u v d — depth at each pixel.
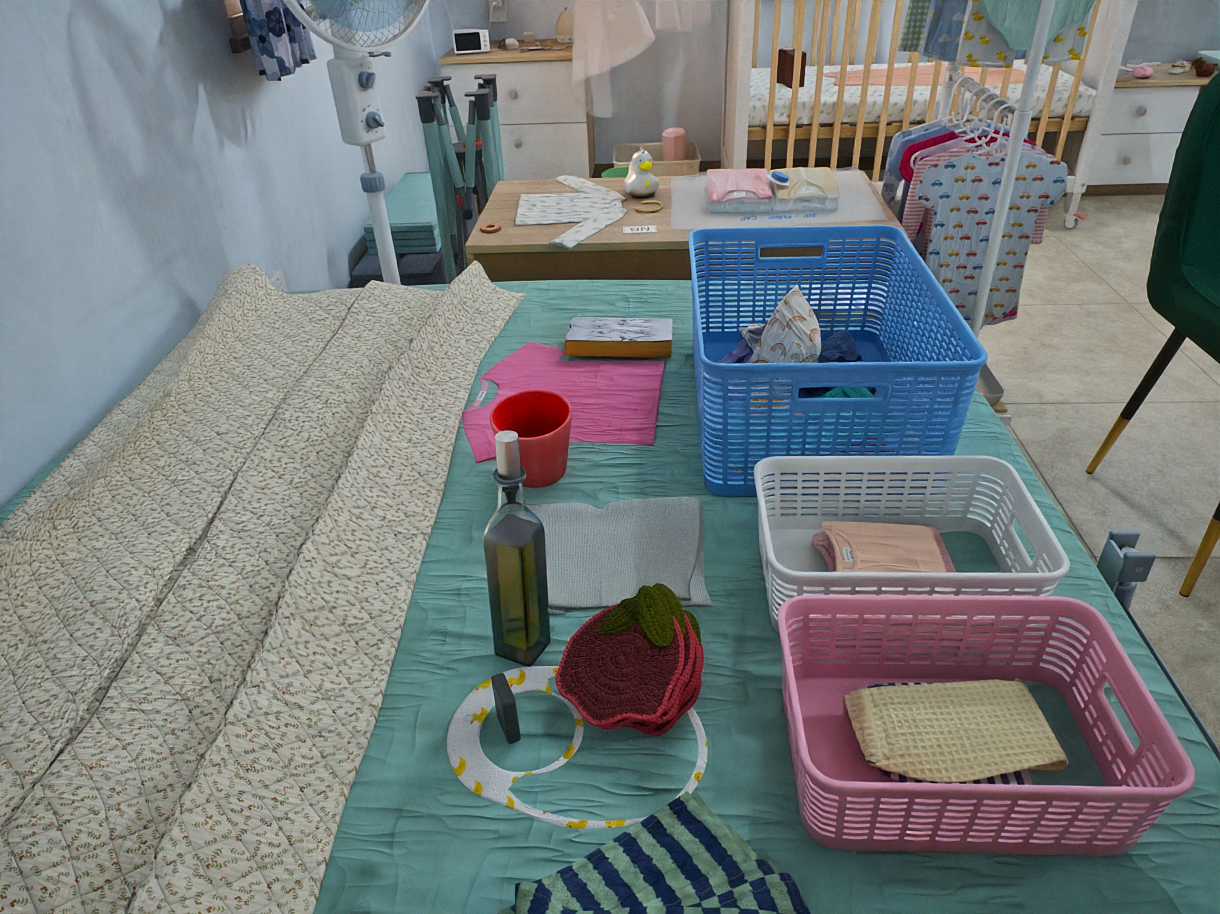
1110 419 2.113
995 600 0.778
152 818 0.725
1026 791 0.617
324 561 0.952
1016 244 1.780
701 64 3.566
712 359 1.396
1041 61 1.513
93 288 1.423
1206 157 1.502
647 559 0.985
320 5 1.584
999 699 0.760
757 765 0.760
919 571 0.900
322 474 1.152
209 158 1.794
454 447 1.209
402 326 1.533
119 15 1.497
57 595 0.969
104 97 1.455
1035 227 1.806
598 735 0.793
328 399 1.282
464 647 0.891
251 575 0.986
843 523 0.969
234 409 1.295
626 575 0.967
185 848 0.664
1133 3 2.737
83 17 1.403
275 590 0.966
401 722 0.814
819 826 0.676
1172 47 3.449
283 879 0.678
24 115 1.271
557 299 1.613
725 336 1.436
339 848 0.709
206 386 1.377
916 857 0.685
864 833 0.671
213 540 1.035
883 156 3.738
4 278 1.230
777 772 0.754
